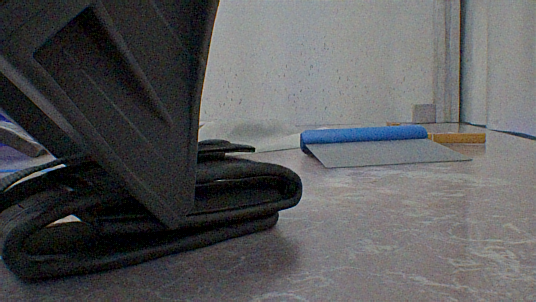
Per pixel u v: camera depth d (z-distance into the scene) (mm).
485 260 144
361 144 418
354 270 140
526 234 169
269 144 539
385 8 899
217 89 970
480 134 463
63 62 119
